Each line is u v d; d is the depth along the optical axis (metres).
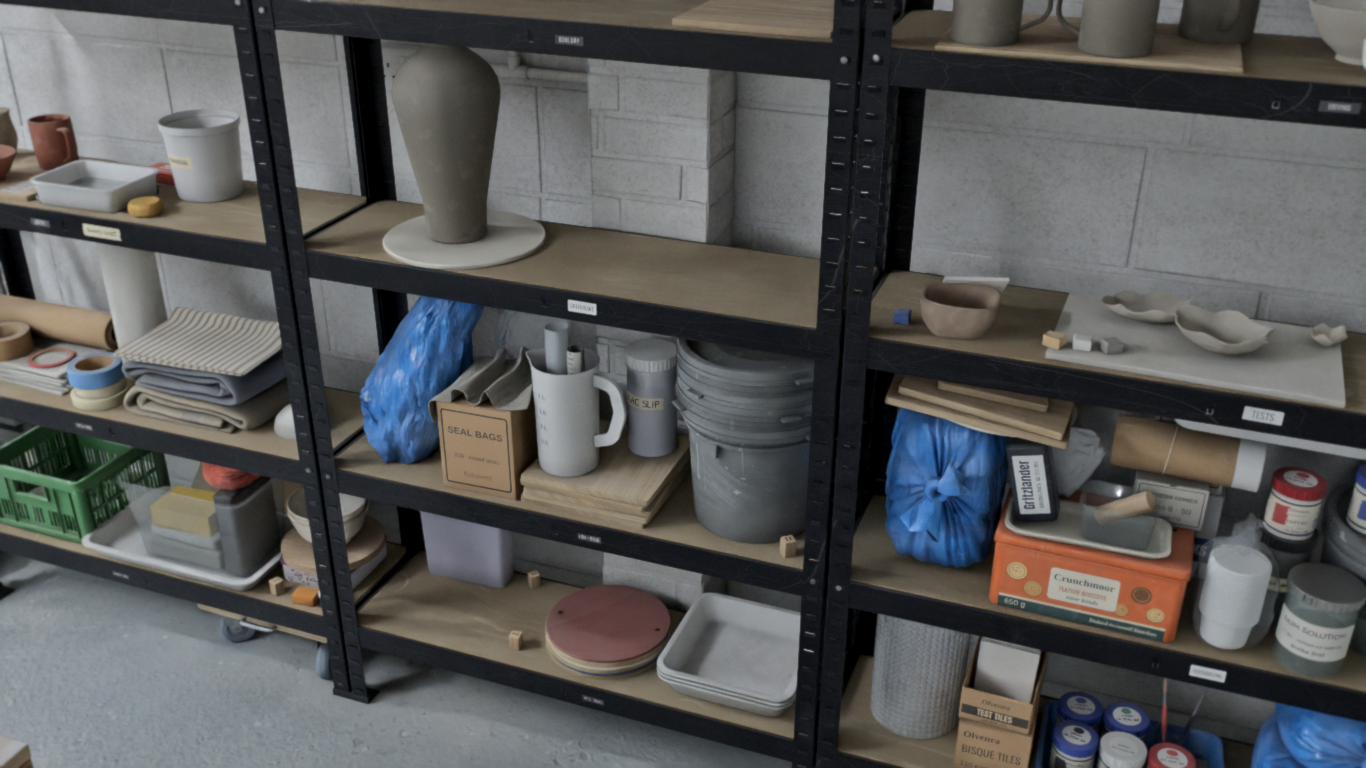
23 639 2.917
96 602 3.042
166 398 2.615
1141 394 1.828
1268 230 2.108
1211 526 2.113
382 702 2.732
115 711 2.704
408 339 2.393
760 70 1.826
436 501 2.410
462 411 2.323
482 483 2.381
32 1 2.247
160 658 2.859
